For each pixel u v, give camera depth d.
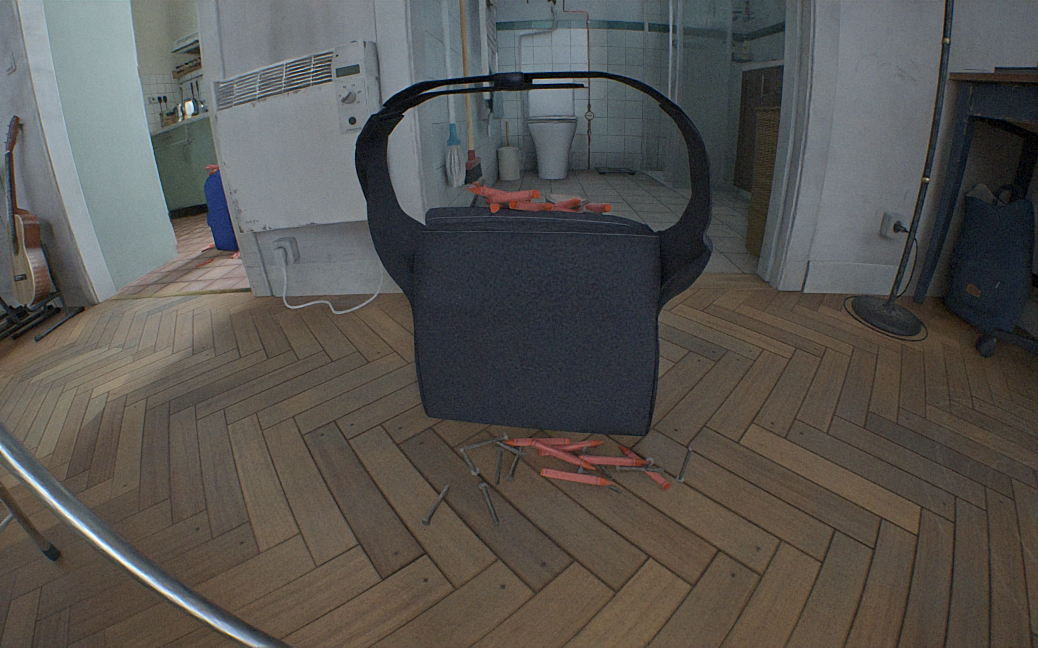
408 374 0.767
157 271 1.550
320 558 0.416
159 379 0.749
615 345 0.518
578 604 0.371
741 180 2.226
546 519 0.475
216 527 0.435
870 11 0.634
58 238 1.087
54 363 0.805
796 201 0.913
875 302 0.908
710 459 0.540
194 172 2.798
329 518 0.471
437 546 0.442
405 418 0.655
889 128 0.777
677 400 0.665
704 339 0.835
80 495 0.429
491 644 0.334
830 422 0.570
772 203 1.028
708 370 0.735
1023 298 0.632
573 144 3.152
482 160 2.161
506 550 0.437
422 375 0.608
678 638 0.322
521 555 0.431
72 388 0.698
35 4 0.656
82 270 1.143
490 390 0.595
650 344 0.511
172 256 1.716
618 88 2.894
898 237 0.887
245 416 0.650
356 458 0.572
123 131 1.279
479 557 0.429
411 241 0.532
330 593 0.376
